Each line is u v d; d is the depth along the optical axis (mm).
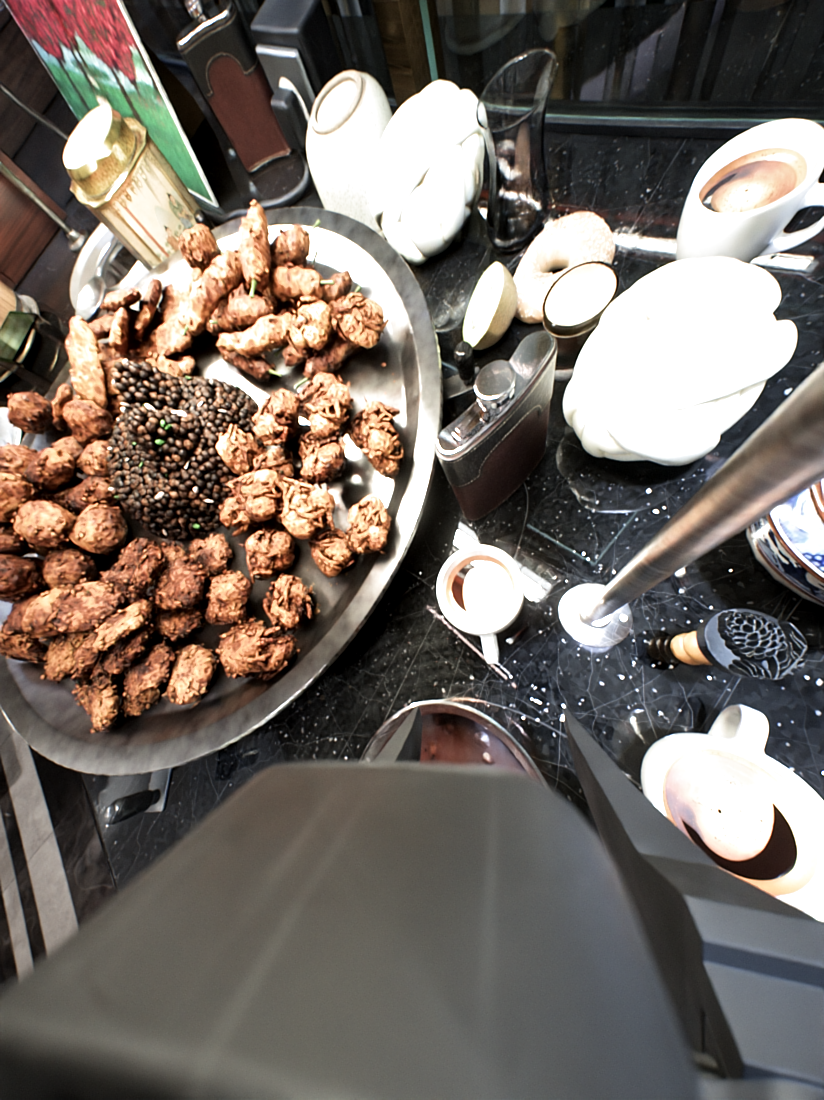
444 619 312
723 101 335
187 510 364
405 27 415
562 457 311
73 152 479
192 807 356
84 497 421
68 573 400
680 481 276
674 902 83
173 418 345
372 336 329
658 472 282
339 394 293
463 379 319
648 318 236
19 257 794
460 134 348
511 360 224
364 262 387
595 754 127
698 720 238
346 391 296
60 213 801
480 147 365
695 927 74
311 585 322
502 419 220
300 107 484
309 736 331
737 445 270
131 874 361
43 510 390
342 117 397
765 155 272
